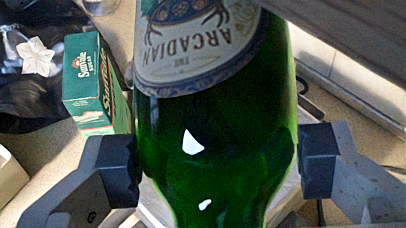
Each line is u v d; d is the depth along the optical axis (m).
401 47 0.057
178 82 0.140
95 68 0.500
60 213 0.120
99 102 0.492
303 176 0.139
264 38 0.149
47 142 0.663
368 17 0.057
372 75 0.583
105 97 0.515
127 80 0.672
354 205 0.129
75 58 0.509
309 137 0.136
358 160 0.126
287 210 0.513
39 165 0.645
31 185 0.630
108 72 0.551
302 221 0.525
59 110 0.686
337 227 0.101
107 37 0.753
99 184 0.136
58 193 0.127
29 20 0.779
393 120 0.613
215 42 0.143
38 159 0.650
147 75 0.149
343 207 0.135
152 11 0.159
